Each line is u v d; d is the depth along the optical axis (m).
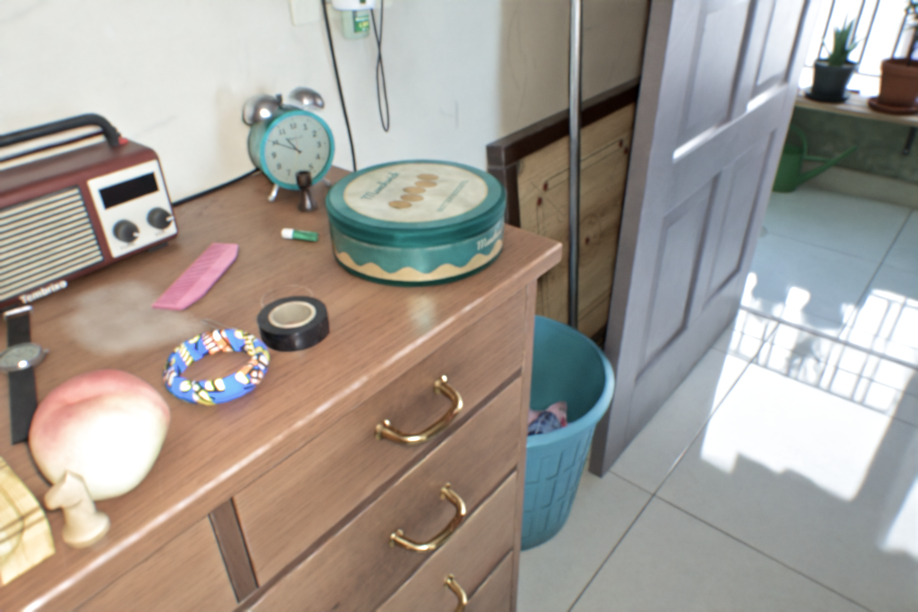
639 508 1.420
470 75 1.233
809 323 1.987
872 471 1.499
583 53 1.518
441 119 1.212
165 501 0.442
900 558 1.310
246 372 0.525
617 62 1.659
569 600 1.243
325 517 0.614
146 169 0.690
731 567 1.298
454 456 0.771
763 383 1.759
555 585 1.269
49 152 0.724
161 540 0.436
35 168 0.646
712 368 1.814
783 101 1.576
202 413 0.514
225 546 0.525
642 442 1.583
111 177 0.665
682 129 1.151
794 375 1.785
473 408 0.771
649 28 0.977
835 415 1.653
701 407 1.683
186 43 0.800
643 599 1.243
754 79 1.371
